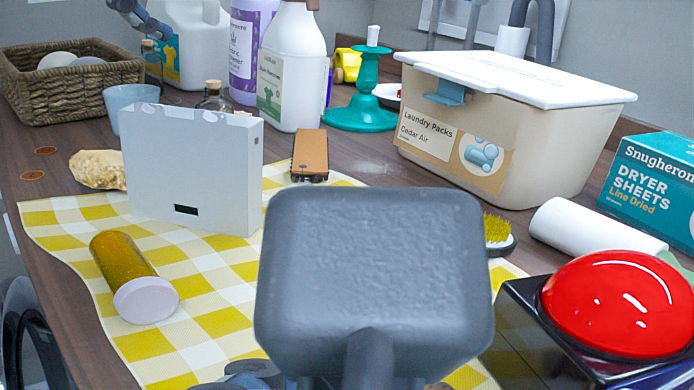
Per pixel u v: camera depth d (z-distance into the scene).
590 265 0.267
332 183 0.551
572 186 0.547
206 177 0.417
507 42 0.841
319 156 0.570
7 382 0.571
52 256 0.394
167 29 0.463
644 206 0.501
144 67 0.689
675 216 0.475
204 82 0.819
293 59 0.619
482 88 0.468
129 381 0.289
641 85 0.747
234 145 0.394
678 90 0.705
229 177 0.411
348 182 0.555
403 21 1.089
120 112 0.403
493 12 0.905
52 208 0.457
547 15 0.774
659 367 0.242
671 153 0.473
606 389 0.235
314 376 0.051
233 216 0.432
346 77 0.894
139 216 0.459
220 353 0.318
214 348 0.322
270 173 0.561
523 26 0.839
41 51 0.782
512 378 0.295
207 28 0.772
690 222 0.463
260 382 0.159
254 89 0.749
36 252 0.396
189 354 0.315
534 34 0.858
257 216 0.448
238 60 0.737
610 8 0.742
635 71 0.747
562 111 0.455
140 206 0.452
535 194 0.518
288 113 0.661
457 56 0.582
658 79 0.723
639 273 0.251
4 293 0.681
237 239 0.439
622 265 0.257
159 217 0.454
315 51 0.621
